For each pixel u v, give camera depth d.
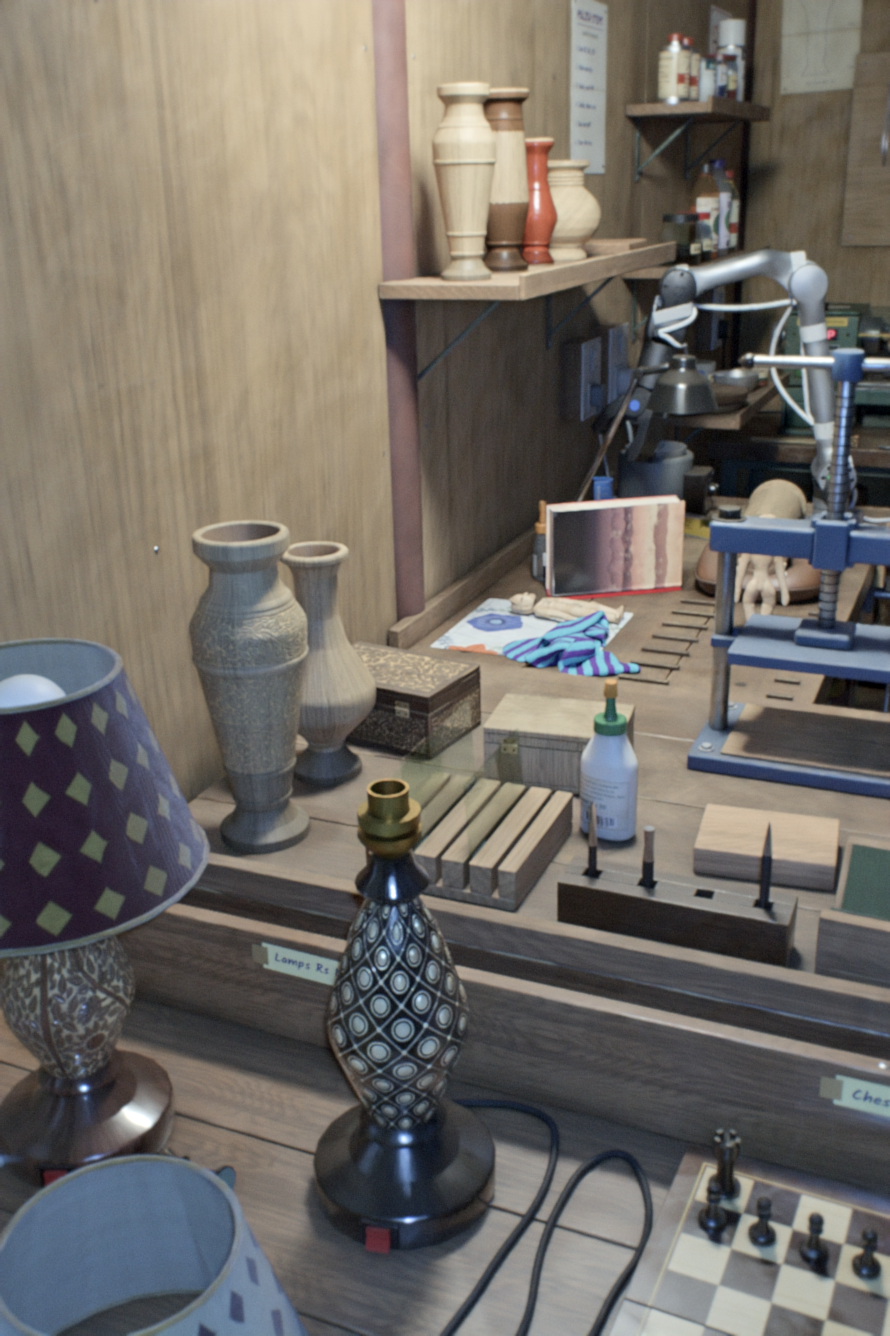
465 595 2.083
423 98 1.777
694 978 1.049
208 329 1.369
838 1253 0.830
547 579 2.120
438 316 1.909
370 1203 0.874
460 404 2.025
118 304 1.227
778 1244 0.838
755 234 3.783
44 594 1.179
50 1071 0.946
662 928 1.103
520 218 1.807
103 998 0.915
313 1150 0.965
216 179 1.350
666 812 1.353
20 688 0.850
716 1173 0.881
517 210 1.797
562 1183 0.927
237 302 1.414
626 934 1.120
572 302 2.473
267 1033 1.099
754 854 1.210
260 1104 1.015
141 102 1.223
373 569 1.807
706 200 2.914
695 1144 0.961
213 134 1.336
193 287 1.335
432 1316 0.821
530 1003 0.977
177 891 0.870
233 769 1.278
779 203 3.729
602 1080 0.975
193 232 1.324
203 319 1.358
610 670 1.774
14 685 0.852
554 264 1.993
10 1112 0.969
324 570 1.361
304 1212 0.907
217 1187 0.729
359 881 0.837
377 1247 0.863
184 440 1.353
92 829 0.823
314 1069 1.053
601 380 2.618
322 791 1.420
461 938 1.129
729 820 1.273
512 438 2.258
